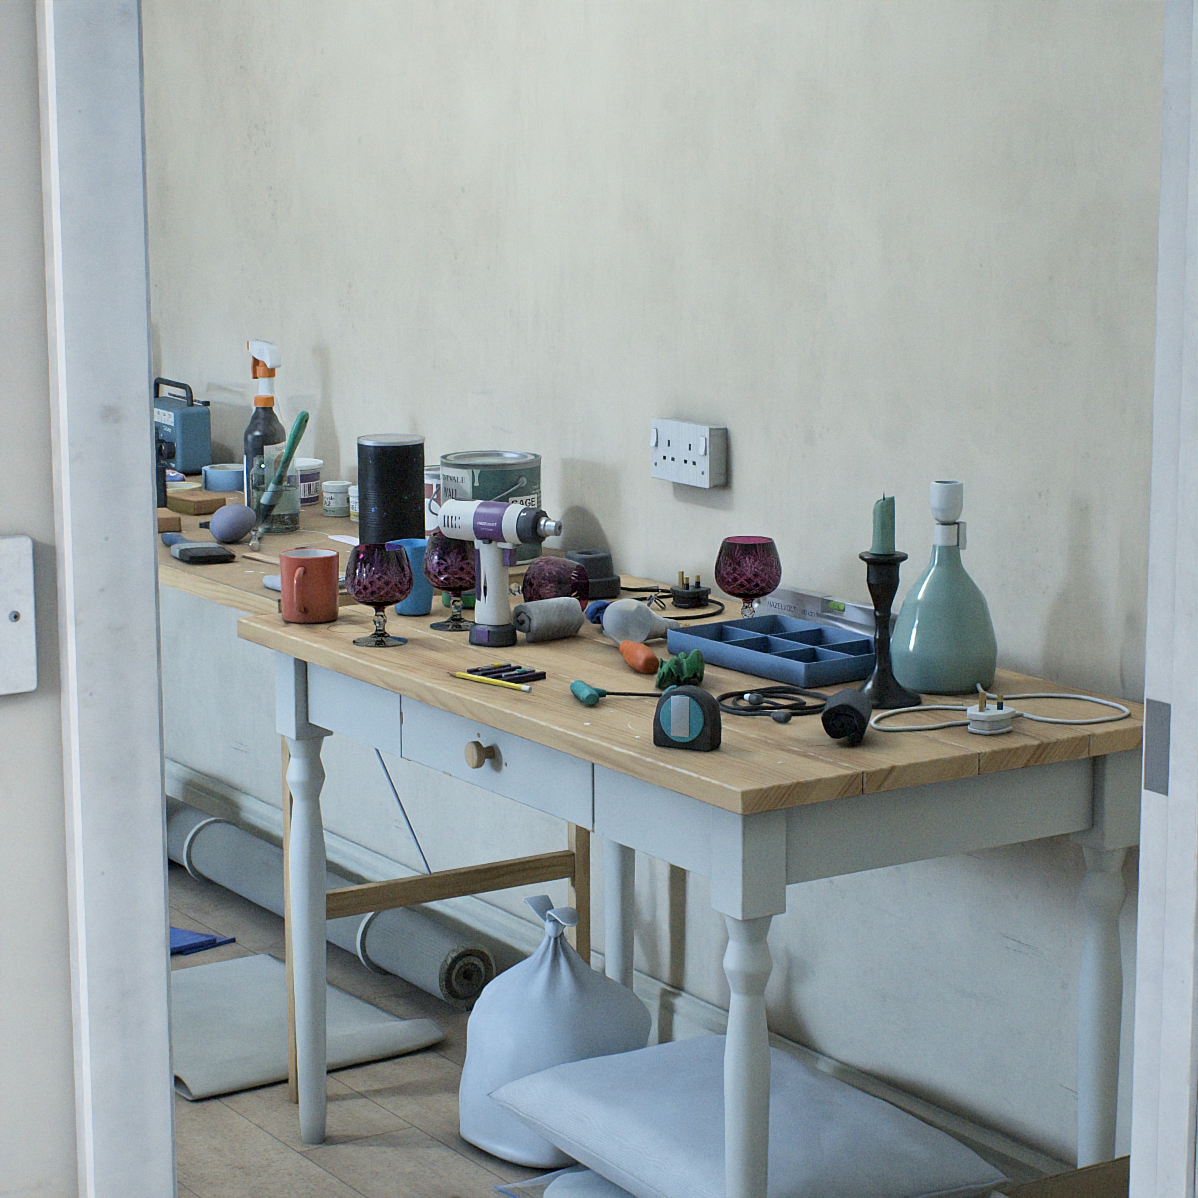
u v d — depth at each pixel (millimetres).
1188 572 2143
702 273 4217
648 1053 3877
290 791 4236
